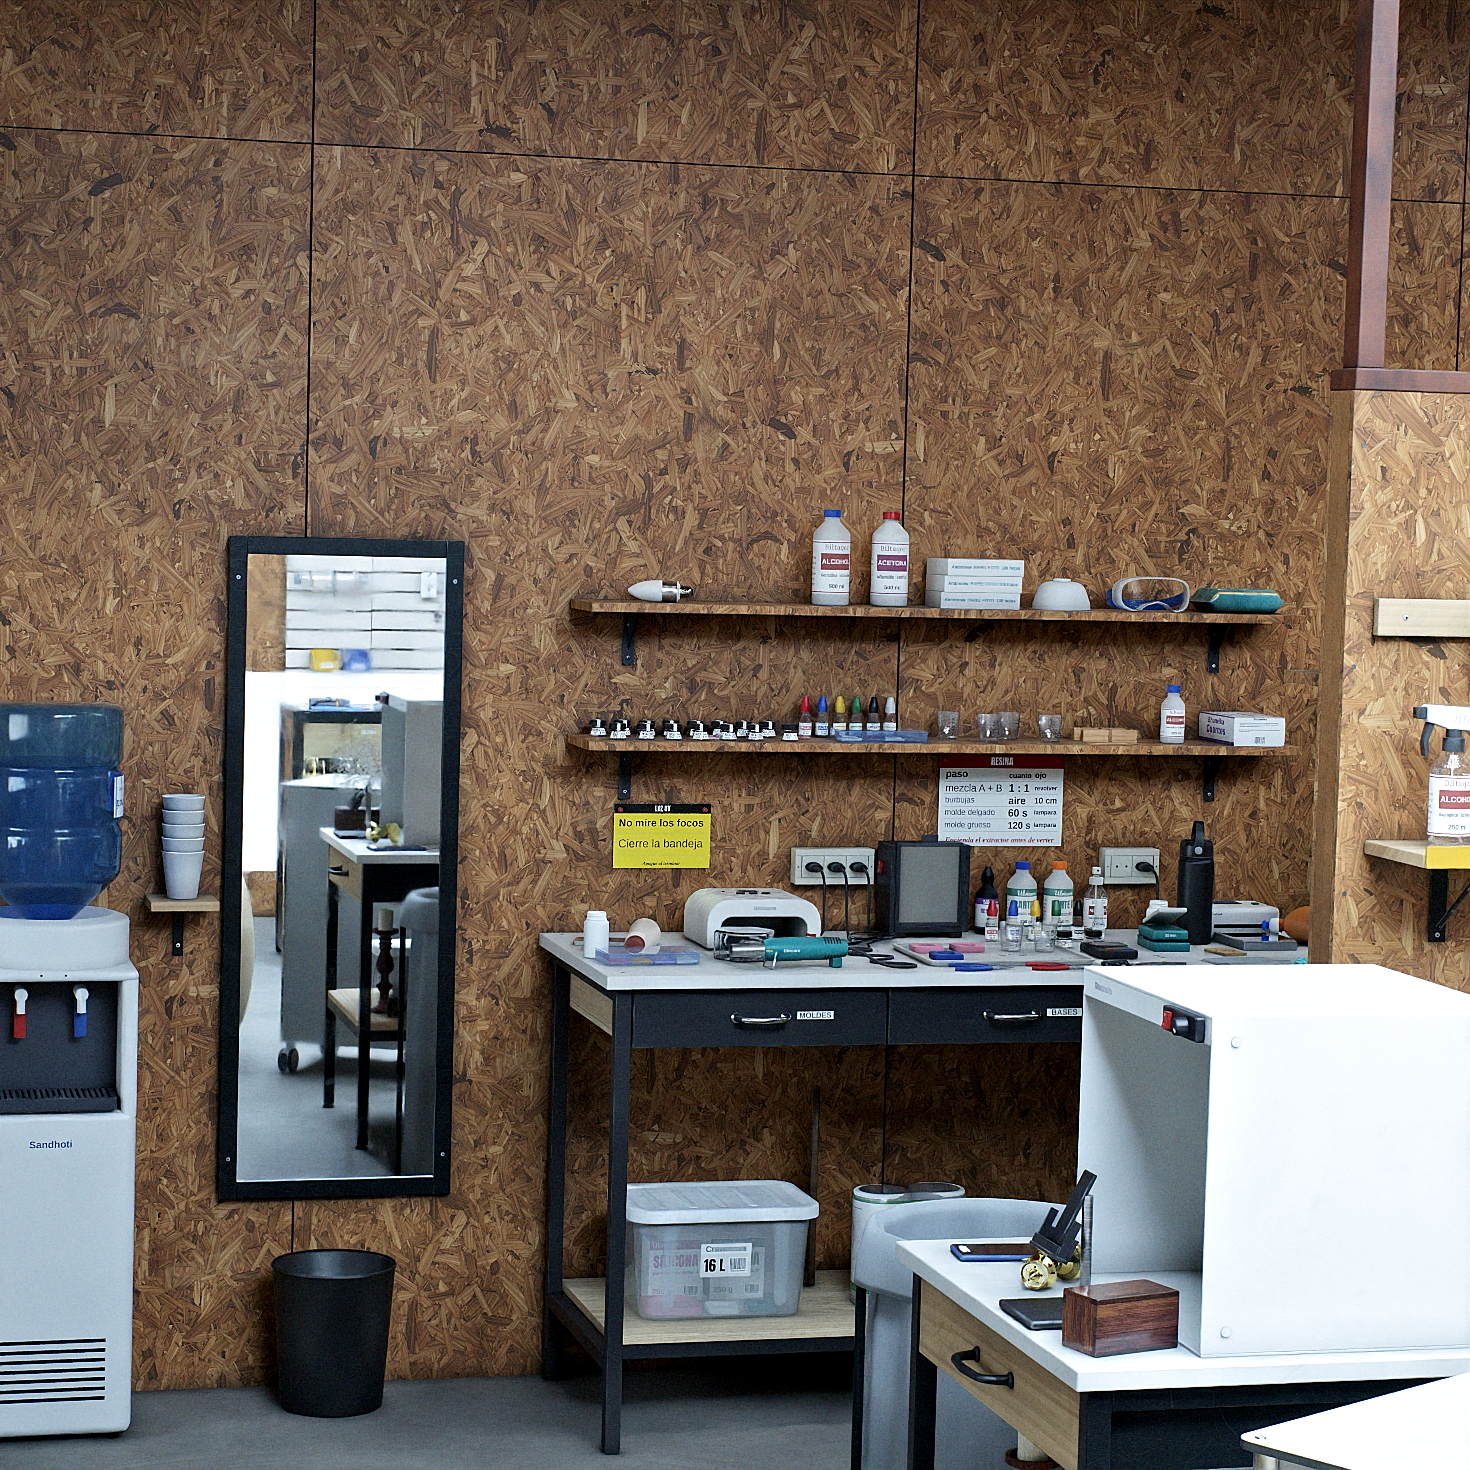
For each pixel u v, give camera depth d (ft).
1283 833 24.040
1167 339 23.551
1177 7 23.392
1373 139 15.300
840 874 23.096
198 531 21.976
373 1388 21.895
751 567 22.922
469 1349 22.827
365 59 22.026
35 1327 20.942
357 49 22.008
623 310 22.573
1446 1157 13.415
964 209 23.115
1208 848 22.987
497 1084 22.742
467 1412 21.981
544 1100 22.831
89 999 21.230
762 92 22.702
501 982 22.698
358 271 22.114
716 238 22.696
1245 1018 13.157
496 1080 22.738
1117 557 23.576
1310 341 23.819
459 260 22.274
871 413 23.055
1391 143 15.323
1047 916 23.360
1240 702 23.885
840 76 22.829
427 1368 22.764
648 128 22.526
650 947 21.778
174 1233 22.270
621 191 22.511
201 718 22.068
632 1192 22.258
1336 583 15.478
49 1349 20.973
